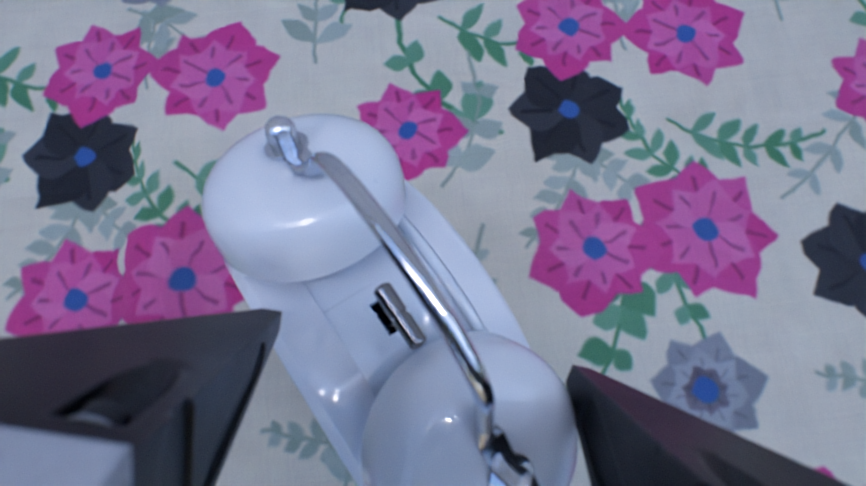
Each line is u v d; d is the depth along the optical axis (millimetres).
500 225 246
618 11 273
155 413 57
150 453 52
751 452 85
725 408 225
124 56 269
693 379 228
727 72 263
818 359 230
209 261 243
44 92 265
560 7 273
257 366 102
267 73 266
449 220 247
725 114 258
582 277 240
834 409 225
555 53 267
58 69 268
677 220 245
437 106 261
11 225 249
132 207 245
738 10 272
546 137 256
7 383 57
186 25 272
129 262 237
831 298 236
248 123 260
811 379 228
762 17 271
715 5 273
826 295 236
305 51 269
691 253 242
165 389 66
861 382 227
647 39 268
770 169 251
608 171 252
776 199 247
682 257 241
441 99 262
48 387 58
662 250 242
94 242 246
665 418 93
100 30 273
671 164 252
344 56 268
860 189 248
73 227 248
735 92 261
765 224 245
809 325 233
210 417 72
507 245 244
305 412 227
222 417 79
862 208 246
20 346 67
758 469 78
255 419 227
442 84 264
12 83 267
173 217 242
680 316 235
